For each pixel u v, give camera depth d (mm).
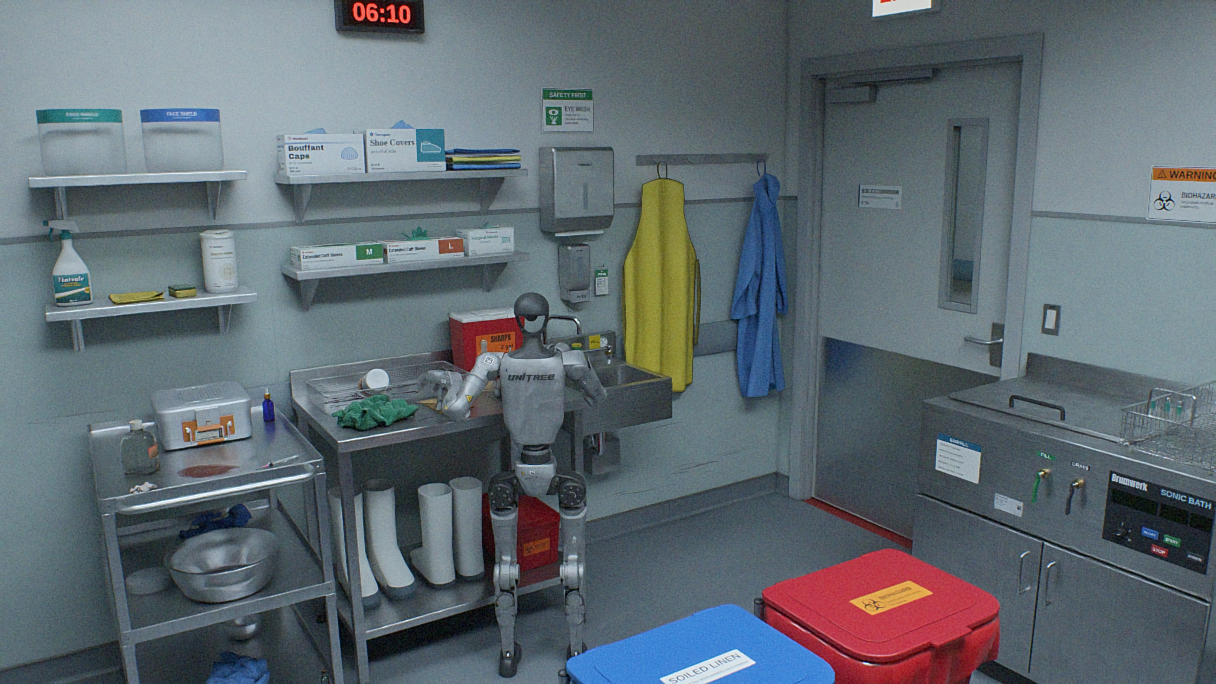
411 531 3642
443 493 3276
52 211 2786
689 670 1551
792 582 1869
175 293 2865
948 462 2981
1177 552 2358
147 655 2936
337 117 3215
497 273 3534
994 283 3550
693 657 1592
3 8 2623
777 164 4362
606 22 3734
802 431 4508
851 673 1615
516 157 3382
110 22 2783
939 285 3771
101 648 3068
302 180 2955
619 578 3769
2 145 2683
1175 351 2918
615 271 3962
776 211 4251
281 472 2471
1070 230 3184
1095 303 3136
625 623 3406
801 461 4540
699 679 1524
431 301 3525
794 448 4556
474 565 3285
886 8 3698
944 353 3796
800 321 4411
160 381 3041
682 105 4007
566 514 3010
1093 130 3067
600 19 3716
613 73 3792
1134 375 3002
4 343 2772
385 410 2902
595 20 3705
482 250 3417
